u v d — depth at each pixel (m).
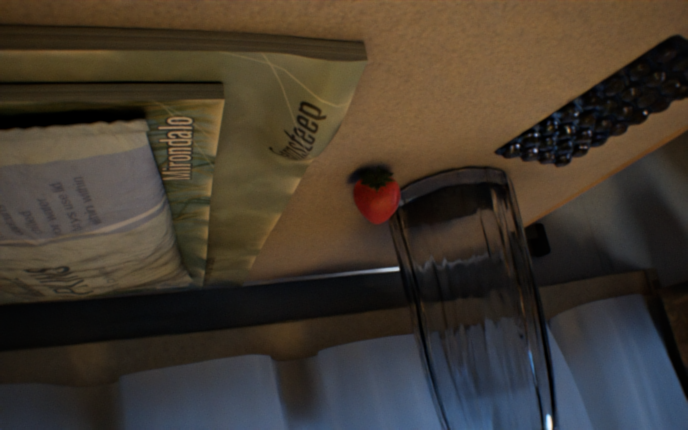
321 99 0.161
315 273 0.447
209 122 0.167
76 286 0.259
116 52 0.129
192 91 0.150
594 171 0.320
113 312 0.403
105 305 0.403
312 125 0.167
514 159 0.276
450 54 0.173
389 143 0.231
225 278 0.384
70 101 0.136
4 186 0.160
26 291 0.262
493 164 0.278
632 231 0.643
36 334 0.376
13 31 0.119
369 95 0.189
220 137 0.188
